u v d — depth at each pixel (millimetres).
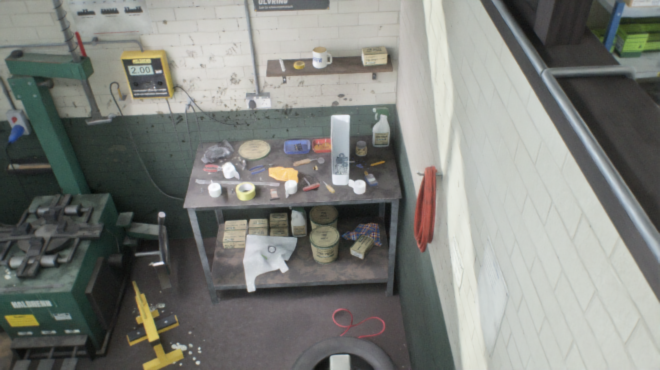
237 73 3322
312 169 3370
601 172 892
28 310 3165
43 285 3093
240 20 3107
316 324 3592
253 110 3494
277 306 3709
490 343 1604
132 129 3557
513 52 1272
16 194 3878
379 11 3099
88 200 3641
